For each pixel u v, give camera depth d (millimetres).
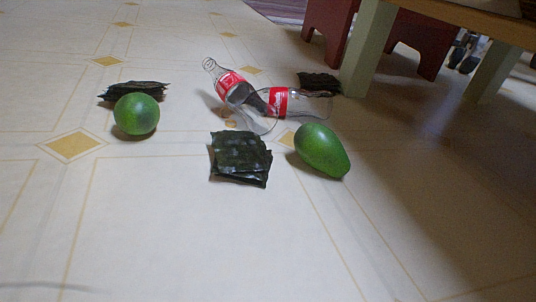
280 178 381
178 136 416
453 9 404
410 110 664
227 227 300
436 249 326
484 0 456
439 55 858
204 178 354
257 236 298
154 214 296
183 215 302
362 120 572
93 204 292
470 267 313
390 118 605
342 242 311
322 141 375
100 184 316
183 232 285
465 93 824
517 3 462
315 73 695
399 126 581
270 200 344
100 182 318
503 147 590
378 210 363
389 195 392
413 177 438
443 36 845
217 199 330
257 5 1471
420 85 844
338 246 306
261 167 362
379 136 529
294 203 347
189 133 428
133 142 387
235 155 372
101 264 243
